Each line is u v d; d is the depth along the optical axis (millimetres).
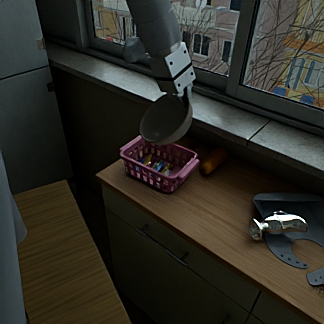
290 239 753
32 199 1001
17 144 1416
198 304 921
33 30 1246
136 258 1068
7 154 1398
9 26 1166
